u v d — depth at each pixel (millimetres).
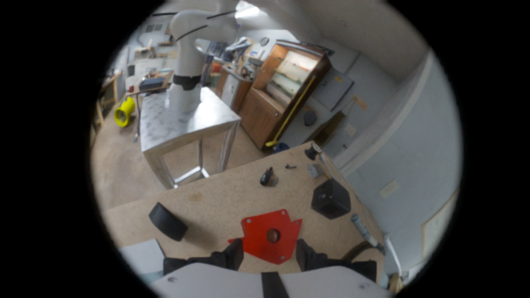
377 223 359
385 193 335
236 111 2018
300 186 288
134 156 508
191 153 1146
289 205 227
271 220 166
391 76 565
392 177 311
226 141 499
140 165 547
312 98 1425
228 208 159
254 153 1782
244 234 138
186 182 891
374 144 362
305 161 390
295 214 216
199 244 90
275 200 220
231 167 1372
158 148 175
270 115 1518
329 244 185
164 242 53
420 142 174
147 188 512
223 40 197
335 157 1361
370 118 969
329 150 1447
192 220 110
